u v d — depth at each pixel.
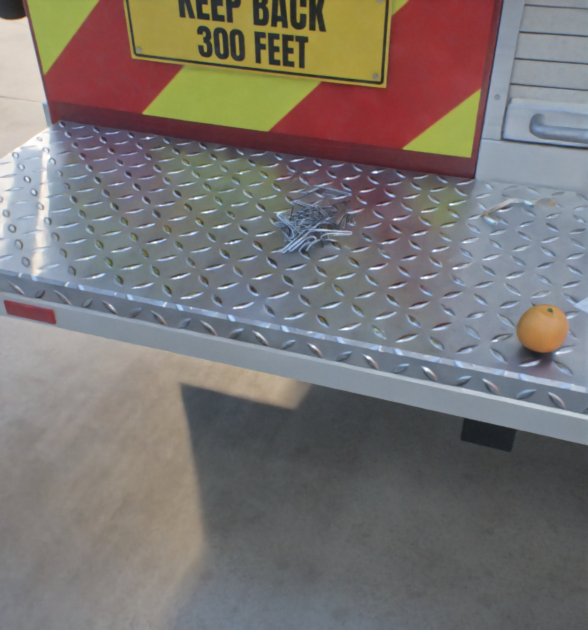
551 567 1.241
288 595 1.202
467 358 0.794
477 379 0.791
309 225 0.984
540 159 1.077
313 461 1.422
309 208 1.021
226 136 1.220
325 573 1.232
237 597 1.200
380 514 1.324
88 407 1.546
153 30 1.150
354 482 1.382
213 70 1.161
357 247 0.972
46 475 1.404
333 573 1.232
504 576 1.228
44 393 1.581
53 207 1.060
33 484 1.388
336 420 1.508
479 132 1.083
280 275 0.922
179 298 0.885
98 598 1.203
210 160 1.178
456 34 1.017
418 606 1.186
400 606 1.186
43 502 1.355
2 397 1.573
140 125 1.262
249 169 1.153
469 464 1.415
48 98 1.292
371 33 1.046
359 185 1.108
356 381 0.848
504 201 1.047
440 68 1.049
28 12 1.211
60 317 0.948
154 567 1.245
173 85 1.198
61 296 0.926
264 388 1.585
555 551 1.265
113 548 1.276
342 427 1.493
